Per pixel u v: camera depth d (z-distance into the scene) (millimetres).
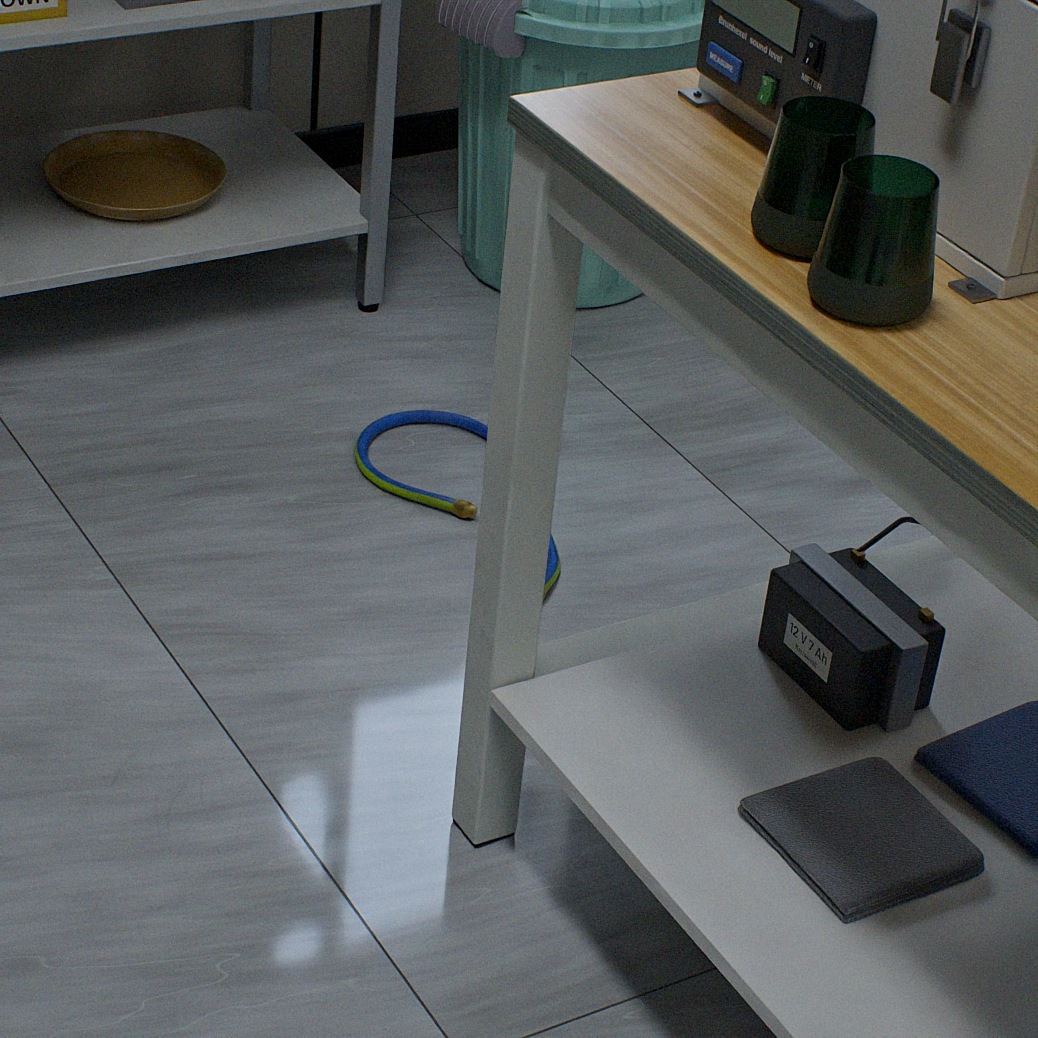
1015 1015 1957
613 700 2261
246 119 3419
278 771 2442
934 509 1621
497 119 3193
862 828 2110
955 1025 1942
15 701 2499
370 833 2375
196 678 2558
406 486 2879
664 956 2266
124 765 2429
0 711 2483
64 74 3333
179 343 3151
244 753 2461
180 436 2960
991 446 1570
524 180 1995
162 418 2991
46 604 2645
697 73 2052
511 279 2051
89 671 2552
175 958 2207
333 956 2227
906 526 2934
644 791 2153
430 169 3661
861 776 2171
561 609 2723
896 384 1628
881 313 1679
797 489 2983
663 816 2126
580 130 1932
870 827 2113
